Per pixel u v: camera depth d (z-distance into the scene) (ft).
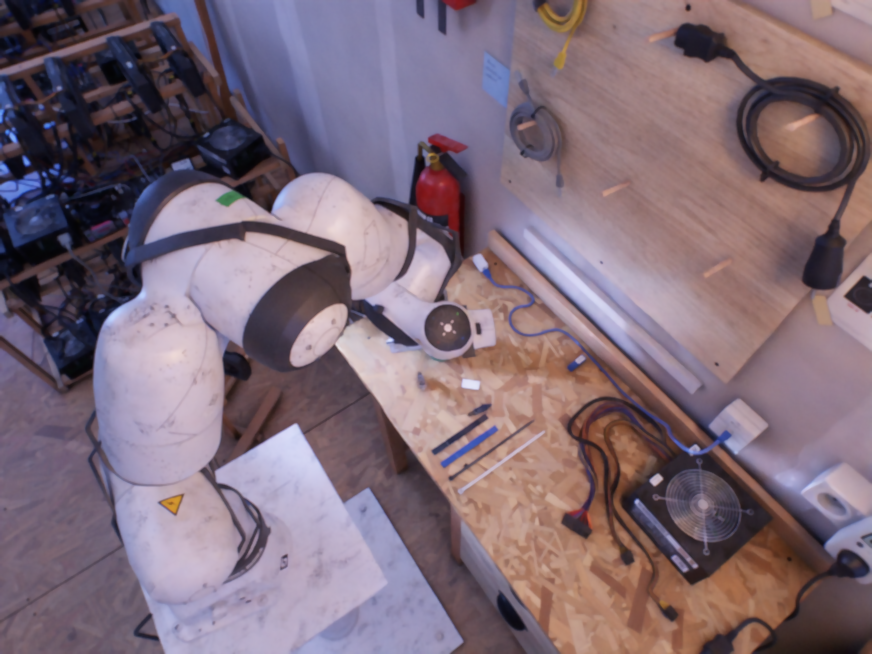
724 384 3.090
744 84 2.094
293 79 6.605
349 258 1.855
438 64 3.853
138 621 5.432
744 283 2.561
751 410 2.994
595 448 3.520
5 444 6.438
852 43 1.789
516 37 2.993
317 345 1.579
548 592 3.087
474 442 3.553
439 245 2.700
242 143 6.023
